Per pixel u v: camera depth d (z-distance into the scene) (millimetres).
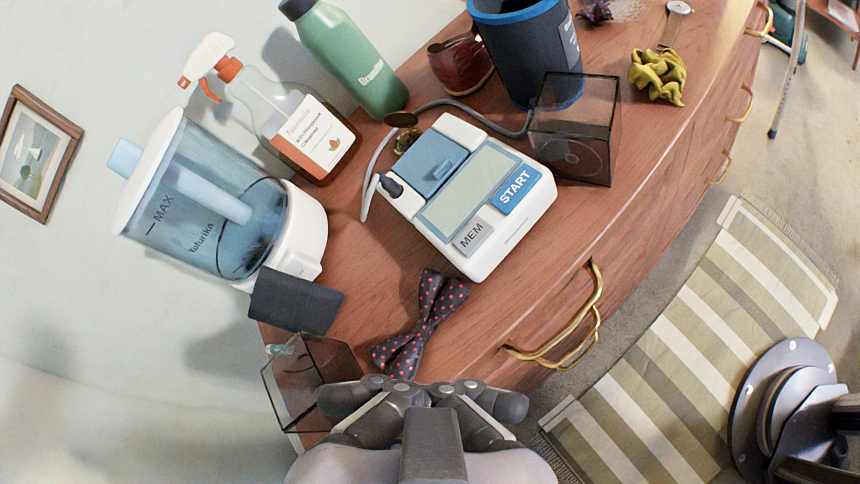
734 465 474
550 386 950
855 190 412
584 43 373
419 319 346
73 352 527
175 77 400
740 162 813
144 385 715
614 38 349
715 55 257
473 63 400
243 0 385
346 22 381
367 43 418
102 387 631
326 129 460
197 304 672
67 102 310
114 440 553
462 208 310
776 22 652
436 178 337
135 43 333
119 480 475
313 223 437
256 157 559
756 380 535
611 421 792
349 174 506
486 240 286
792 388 398
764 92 784
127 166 282
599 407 833
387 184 344
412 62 552
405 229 405
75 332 509
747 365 598
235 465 821
